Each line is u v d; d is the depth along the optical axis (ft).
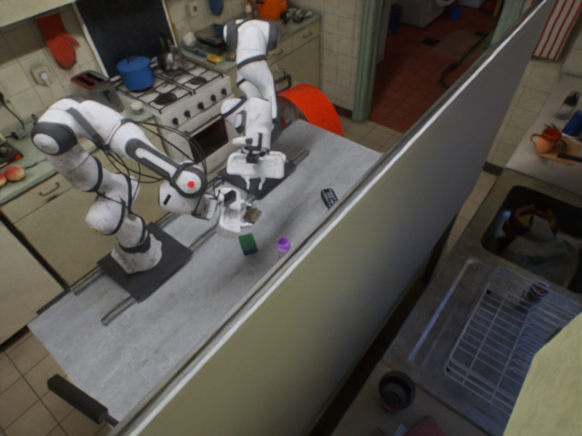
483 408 3.716
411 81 13.444
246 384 1.900
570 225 5.582
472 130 3.628
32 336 7.604
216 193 4.463
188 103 7.964
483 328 4.255
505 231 5.643
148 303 4.998
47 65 7.341
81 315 4.923
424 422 3.602
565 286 5.146
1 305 6.778
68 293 5.153
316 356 2.815
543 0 3.588
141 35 8.279
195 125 8.322
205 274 5.262
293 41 10.086
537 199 5.674
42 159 6.703
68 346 4.650
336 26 10.401
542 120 6.722
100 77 7.296
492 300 4.478
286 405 2.775
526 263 5.314
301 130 7.381
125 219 4.497
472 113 3.258
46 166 6.568
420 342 4.170
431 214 3.980
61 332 4.777
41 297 7.351
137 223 4.763
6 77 6.908
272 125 4.669
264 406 2.334
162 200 4.012
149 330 4.744
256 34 4.592
